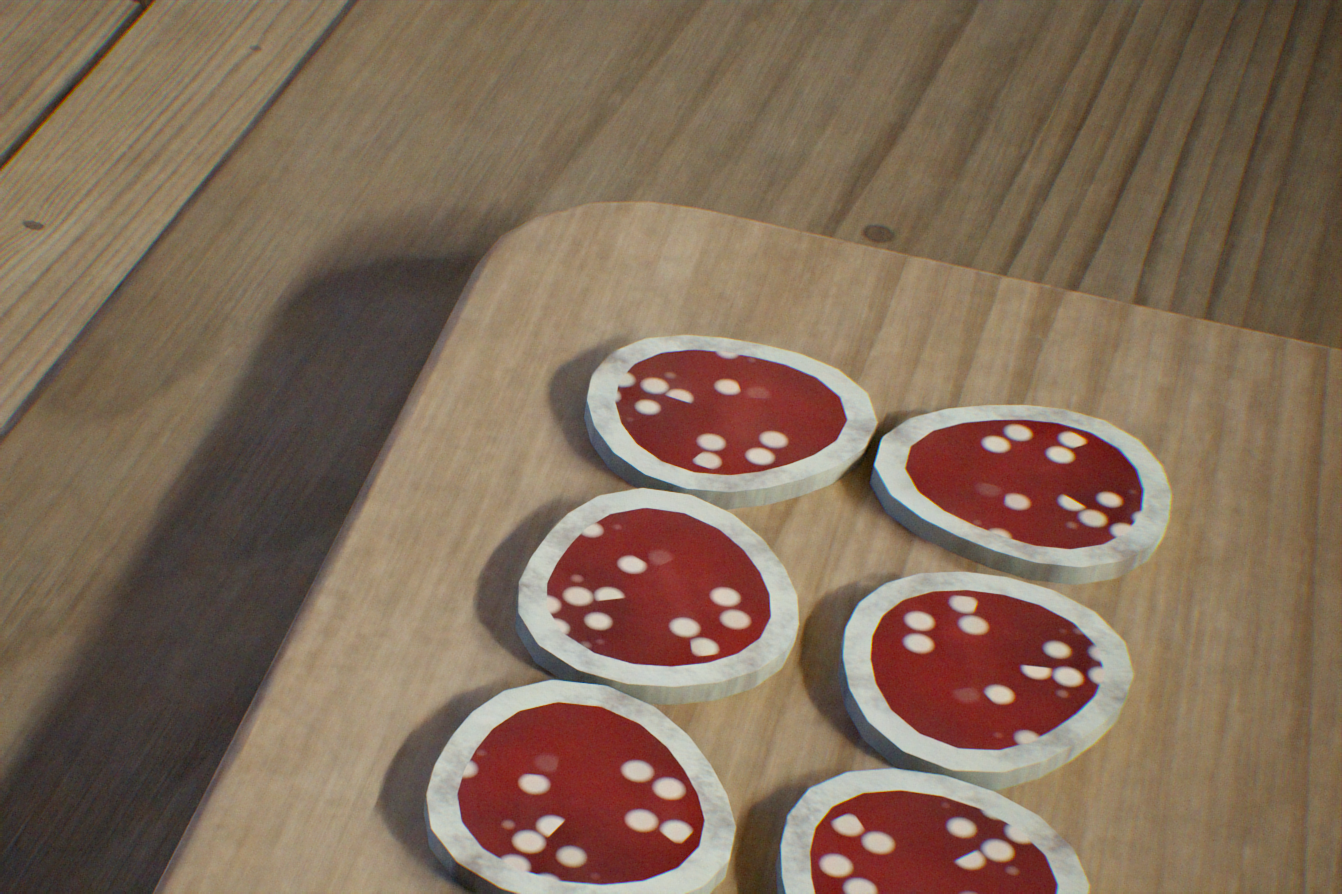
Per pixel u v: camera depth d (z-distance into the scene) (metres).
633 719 0.448
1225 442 0.517
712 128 0.605
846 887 0.428
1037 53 0.637
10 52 1.975
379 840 0.430
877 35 0.636
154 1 2.037
